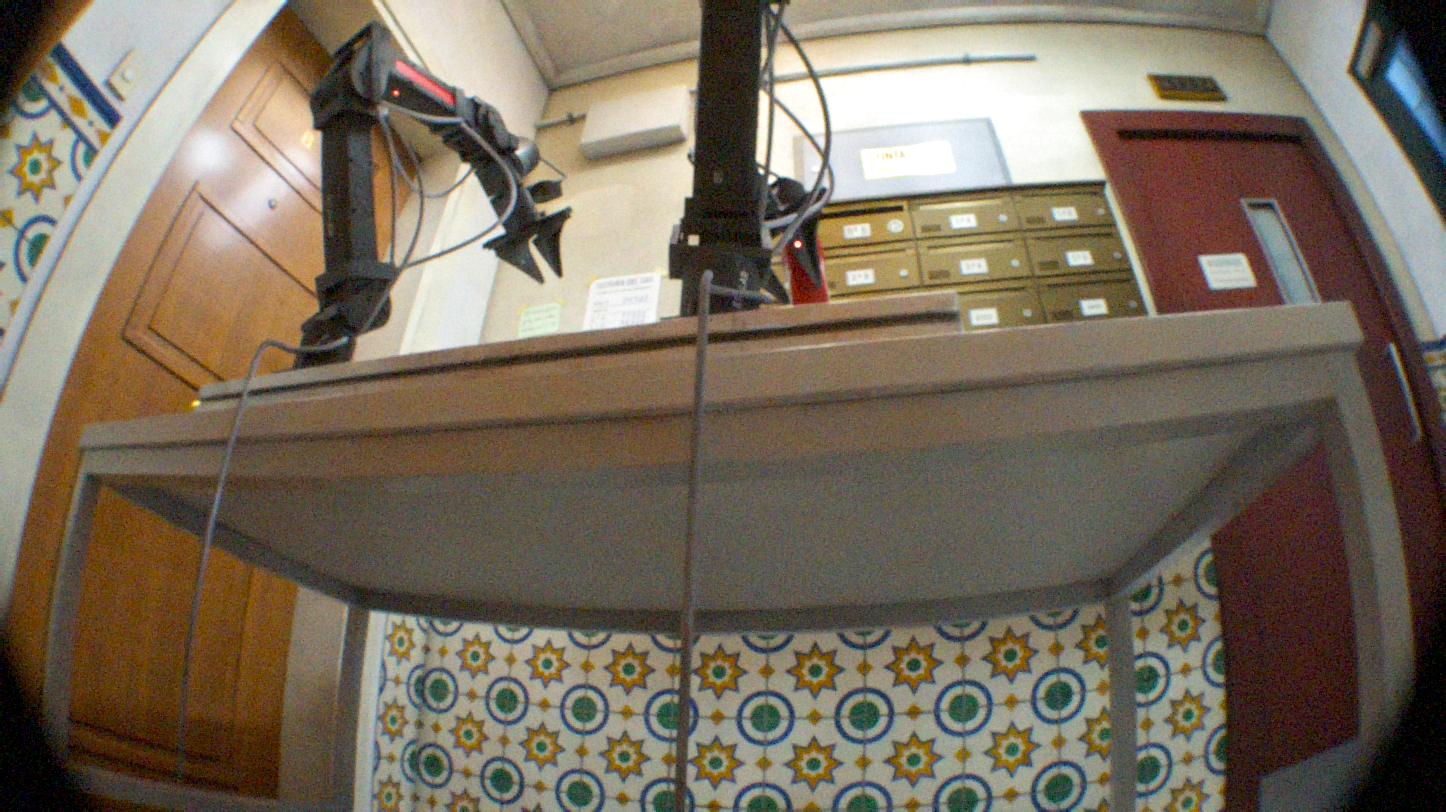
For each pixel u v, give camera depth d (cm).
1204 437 47.3
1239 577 113.1
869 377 42.3
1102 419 38.0
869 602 99.0
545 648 149.5
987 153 185.7
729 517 64.0
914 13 220.3
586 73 248.8
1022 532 68.3
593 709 140.0
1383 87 121.3
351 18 152.0
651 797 127.4
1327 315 34.9
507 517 67.8
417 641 153.2
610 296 194.6
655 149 220.9
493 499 63.1
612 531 69.7
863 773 120.5
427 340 173.1
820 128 207.3
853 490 57.0
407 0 163.2
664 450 44.4
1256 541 117.5
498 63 216.7
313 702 121.9
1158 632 116.1
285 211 148.5
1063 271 137.7
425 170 199.1
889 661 130.5
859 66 215.0
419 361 53.9
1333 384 33.6
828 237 156.9
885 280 147.8
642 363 46.8
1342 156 152.9
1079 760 108.8
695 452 39.2
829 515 62.8
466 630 156.1
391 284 66.5
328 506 71.0
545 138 240.4
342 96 65.1
